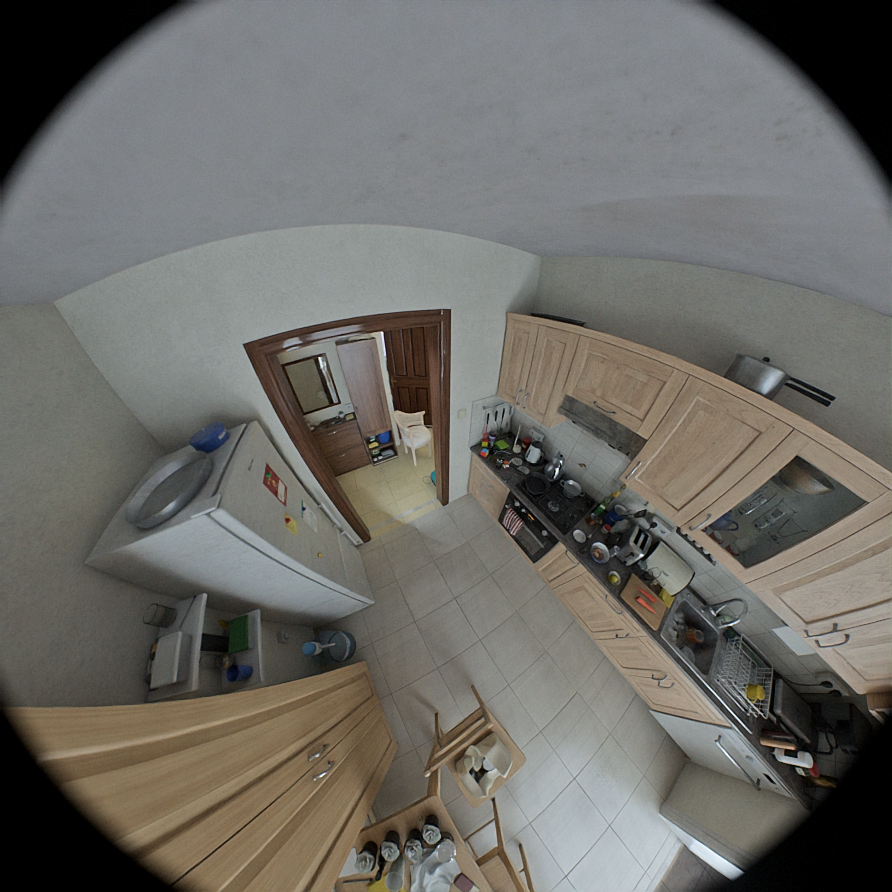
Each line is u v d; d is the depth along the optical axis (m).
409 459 3.200
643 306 0.775
